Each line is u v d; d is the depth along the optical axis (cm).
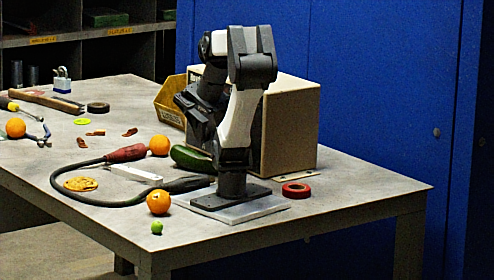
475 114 290.4
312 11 333.8
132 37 684.9
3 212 311.4
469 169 293.4
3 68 686.0
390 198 287.1
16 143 323.3
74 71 650.3
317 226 277.4
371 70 317.3
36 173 299.4
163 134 333.6
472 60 289.3
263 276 363.3
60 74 374.1
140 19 674.7
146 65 676.0
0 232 312.0
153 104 363.6
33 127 338.0
